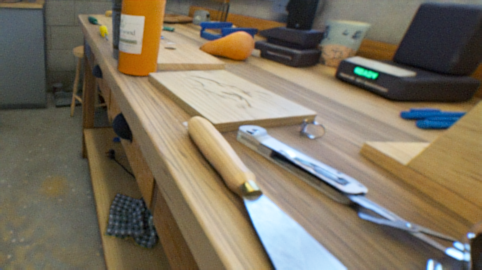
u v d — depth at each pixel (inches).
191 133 11.66
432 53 17.66
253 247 7.26
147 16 18.29
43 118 86.36
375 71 18.10
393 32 23.50
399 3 23.05
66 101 98.69
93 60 42.52
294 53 23.44
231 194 9.08
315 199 9.00
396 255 7.20
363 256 7.13
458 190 8.58
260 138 11.46
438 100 17.16
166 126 13.24
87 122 63.27
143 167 17.91
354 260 7.02
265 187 9.45
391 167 10.45
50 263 42.37
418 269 6.85
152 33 18.85
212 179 9.74
